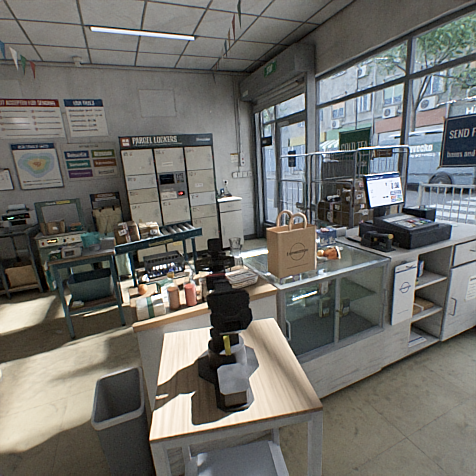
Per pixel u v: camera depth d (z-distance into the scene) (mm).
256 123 5090
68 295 3565
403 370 1922
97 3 2574
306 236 1462
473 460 1306
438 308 1991
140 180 4091
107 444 1209
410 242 1696
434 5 2194
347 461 1370
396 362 1991
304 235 1456
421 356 2040
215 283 809
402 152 2599
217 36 3426
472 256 1973
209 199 4563
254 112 4930
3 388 2026
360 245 1877
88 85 4021
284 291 1365
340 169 3312
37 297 3569
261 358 952
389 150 2711
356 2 2840
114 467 1253
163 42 3477
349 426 1551
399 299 1720
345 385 1708
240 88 4851
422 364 1962
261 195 5442
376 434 1493
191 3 2694
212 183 4526
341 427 1549
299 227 1575
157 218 4301
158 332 1160
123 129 4316
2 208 3928
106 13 2749
